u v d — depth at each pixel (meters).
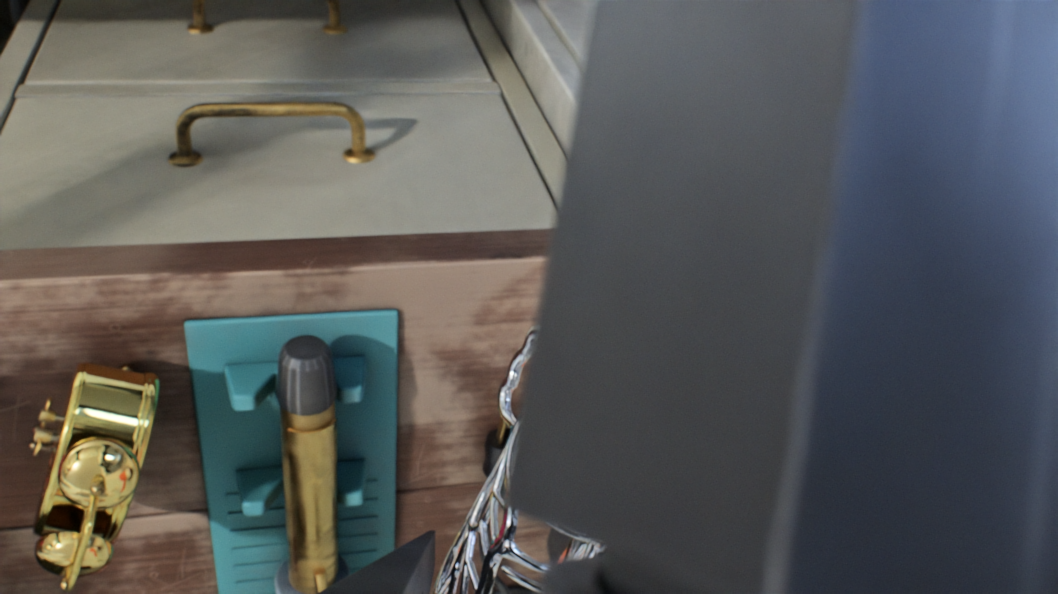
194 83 0.687
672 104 0.053
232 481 0.531
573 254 0.060
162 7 0.796
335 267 0.476
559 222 0.063
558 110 0.658
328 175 0.590
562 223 0.063
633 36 0.059
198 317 0.474
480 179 0.602
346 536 0.572
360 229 0.543
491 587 0.226
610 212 0.057
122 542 0.544
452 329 0.510
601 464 0.052
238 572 0.570
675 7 0.055
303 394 0.457
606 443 0.052
